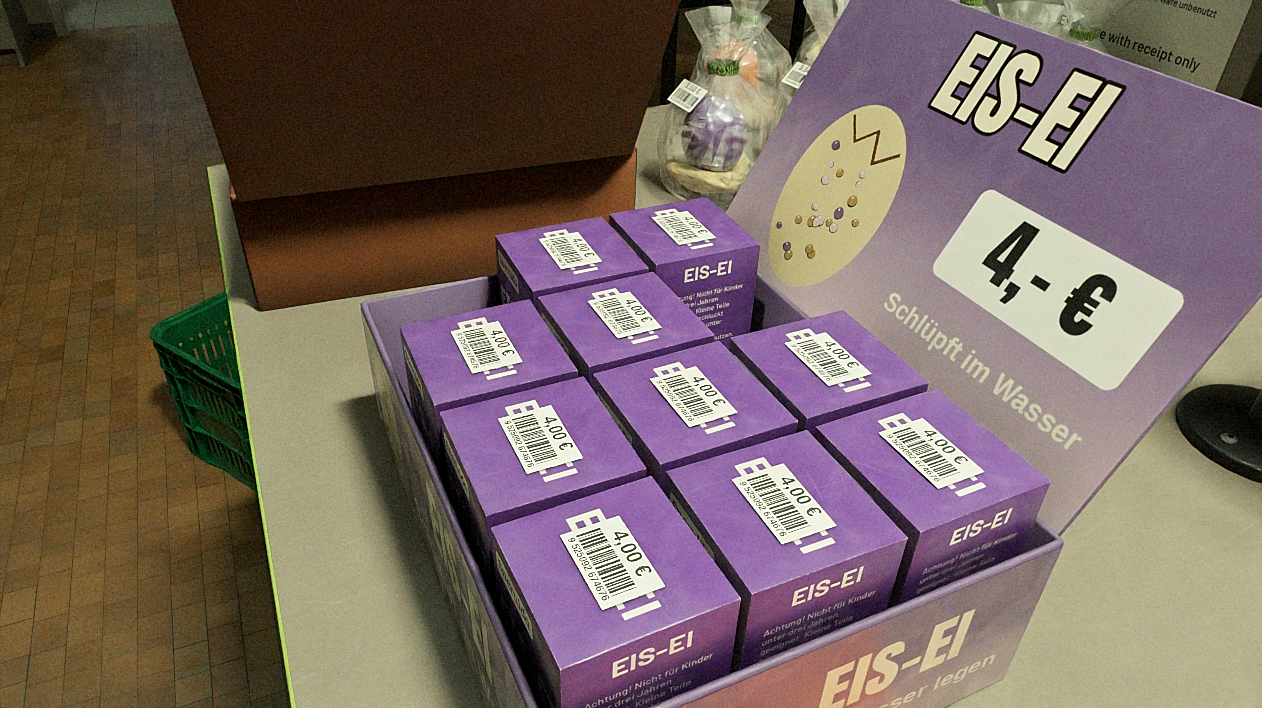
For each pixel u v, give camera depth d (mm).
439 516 367
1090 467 339
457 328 399
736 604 280
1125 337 339
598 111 591
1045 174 379
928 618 324
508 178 625
